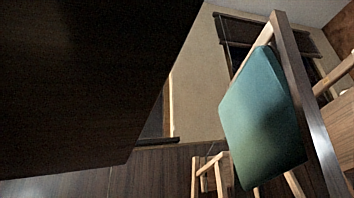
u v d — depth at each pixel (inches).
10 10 10.10
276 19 21.60
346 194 12.69
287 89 17.64
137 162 48.79
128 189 45.39
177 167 51.49
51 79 14.22
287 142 17.10
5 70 12.83
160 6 11.52
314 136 14.38
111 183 44.85
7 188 38.75
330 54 117.64
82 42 12.37
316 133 14.58
